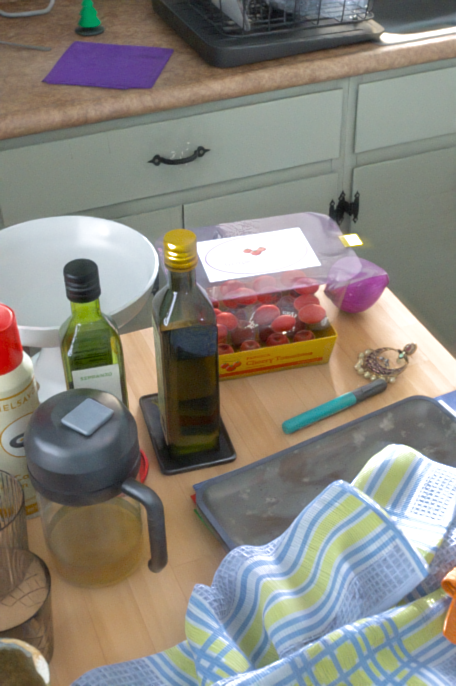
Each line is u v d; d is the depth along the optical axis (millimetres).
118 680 769
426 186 2087
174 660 803
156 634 833
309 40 1823
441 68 1941
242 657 769
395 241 2144
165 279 1964
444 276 2266
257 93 1791
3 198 1726
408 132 1988
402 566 827
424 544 854
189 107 1778
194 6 1950
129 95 1706
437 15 2416
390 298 1223
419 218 2132
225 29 1894
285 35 1871
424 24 2407
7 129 1639
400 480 932
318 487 943
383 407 1019
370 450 982
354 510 855
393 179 2041
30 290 1073
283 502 928
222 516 914
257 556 844
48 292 1070
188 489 968
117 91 1724
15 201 1739
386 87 1904
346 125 1933
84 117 1679
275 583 820
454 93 1975
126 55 1846
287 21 1935
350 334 1165
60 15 2042
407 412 1023
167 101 1722
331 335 1107
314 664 754
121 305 1034
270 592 807
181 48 1882
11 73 1797
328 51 1857
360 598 799
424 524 887
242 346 1107
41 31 1969
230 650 768
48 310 1043
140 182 1814
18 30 1975
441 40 1889
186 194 1883
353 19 1923
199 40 1813
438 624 802
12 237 1086
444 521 885
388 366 1103
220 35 1867
